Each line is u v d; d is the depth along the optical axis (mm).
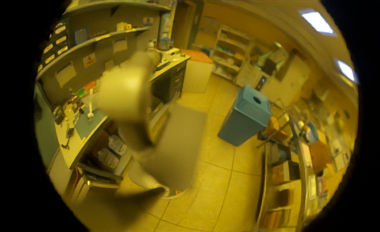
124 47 862
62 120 243
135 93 129
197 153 176
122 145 858
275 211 454
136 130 185
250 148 1527
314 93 2040
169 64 1061
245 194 926
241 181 1082
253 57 2705
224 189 984
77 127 301
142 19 828
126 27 578
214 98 2309
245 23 2065
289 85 2224
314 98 2022
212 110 2009
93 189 265
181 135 197
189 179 138
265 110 981
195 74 1939
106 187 422
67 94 342
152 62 237
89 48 424
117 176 672
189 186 129
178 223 562
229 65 2842
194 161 164
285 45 1889
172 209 697
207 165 1216
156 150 162
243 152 1451
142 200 82
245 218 625
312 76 1829
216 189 977
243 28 2206
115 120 153
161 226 481
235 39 2557
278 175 833
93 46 447
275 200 633
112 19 466
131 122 162
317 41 722
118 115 134
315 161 400
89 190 221
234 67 2827
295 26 985
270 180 887
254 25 1987
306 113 1740
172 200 787
